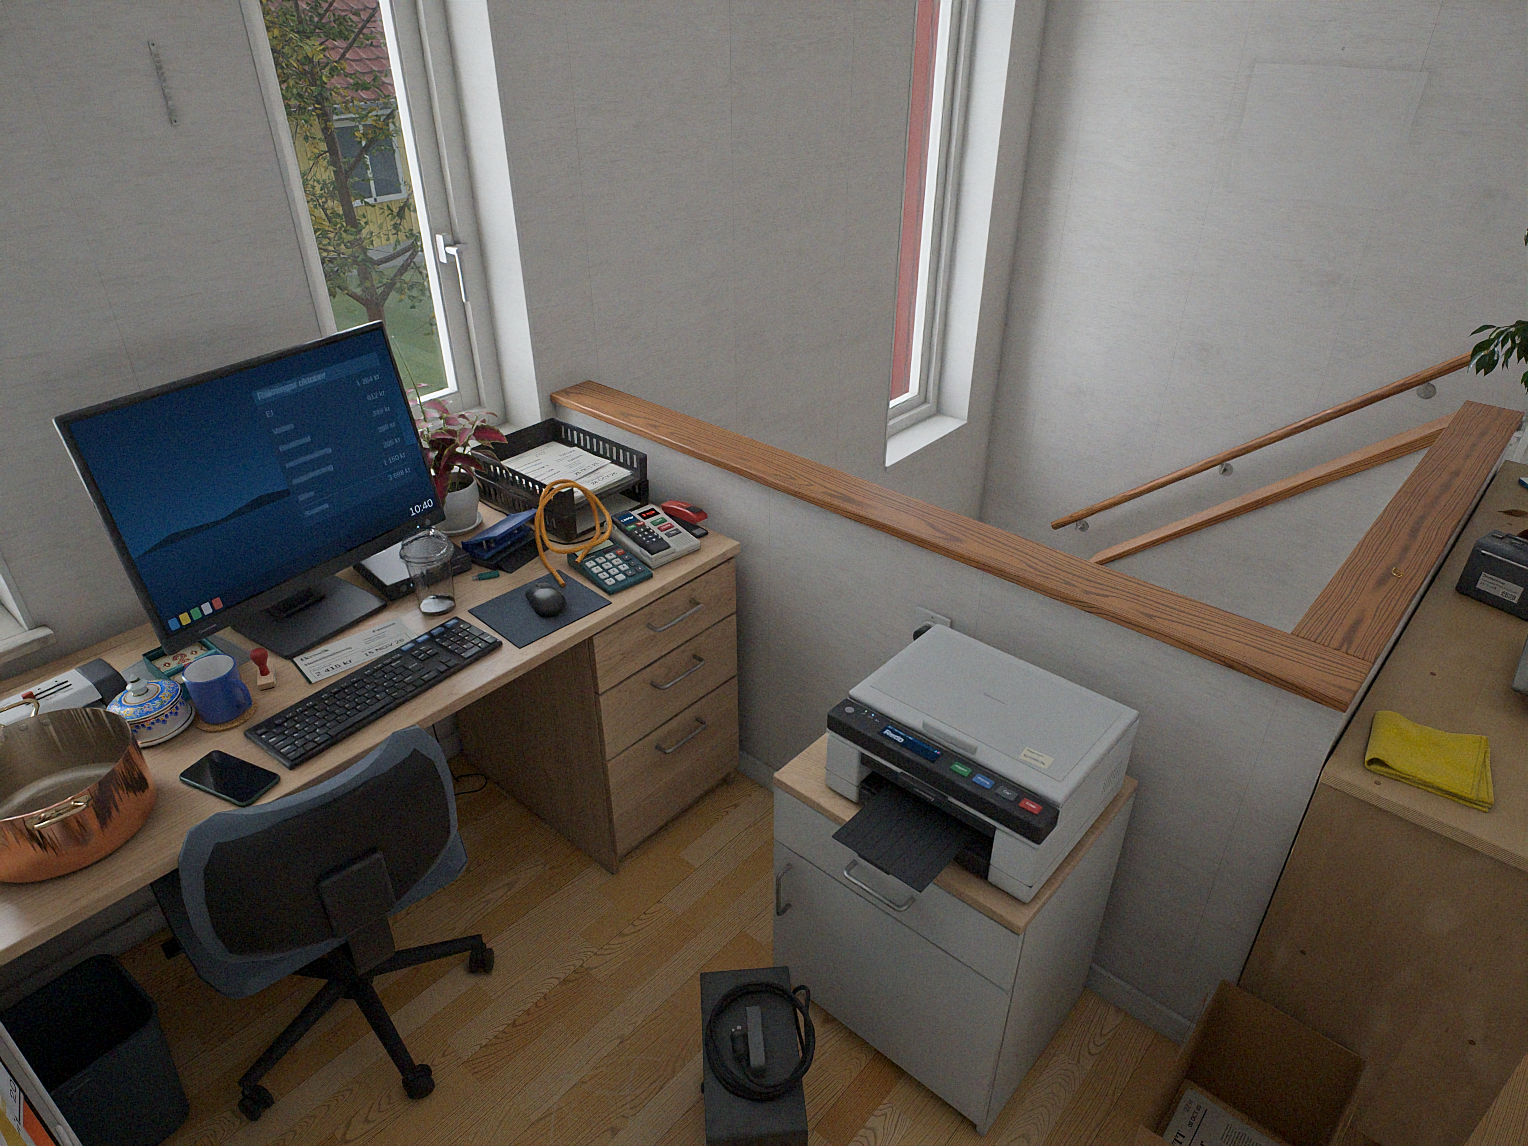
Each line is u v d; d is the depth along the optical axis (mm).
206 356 1881
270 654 1863
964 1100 1789
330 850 1486
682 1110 1873
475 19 2089
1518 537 1880
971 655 1775
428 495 2024
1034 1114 1866
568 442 2493
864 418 3680
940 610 1958
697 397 2952
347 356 1843
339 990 1966
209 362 1889
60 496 1780
